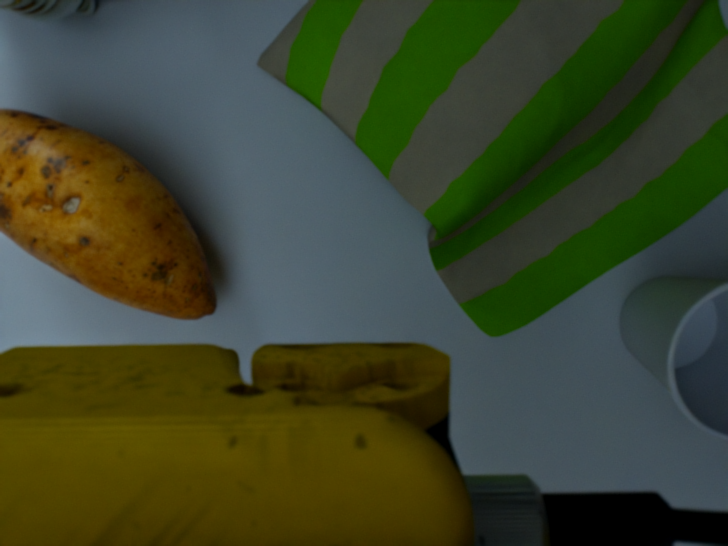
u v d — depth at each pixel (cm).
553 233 25.5
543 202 24.5
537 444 27.2
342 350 6.4
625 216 25.5
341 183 25.7
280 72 23.9
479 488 6.9
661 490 27.5
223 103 25.3
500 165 19.1
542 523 6.7
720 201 25.8
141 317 26.4
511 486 7.0
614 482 27.5
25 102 25.2
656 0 19.7
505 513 6.7
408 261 26.1
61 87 25.2
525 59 18.9
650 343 22.7
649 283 25.8
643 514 6.9
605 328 26.5
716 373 24.9
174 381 5.4
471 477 7.2
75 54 25.0
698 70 24.8
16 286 26.3
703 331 26.1
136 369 5.8
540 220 25.0
